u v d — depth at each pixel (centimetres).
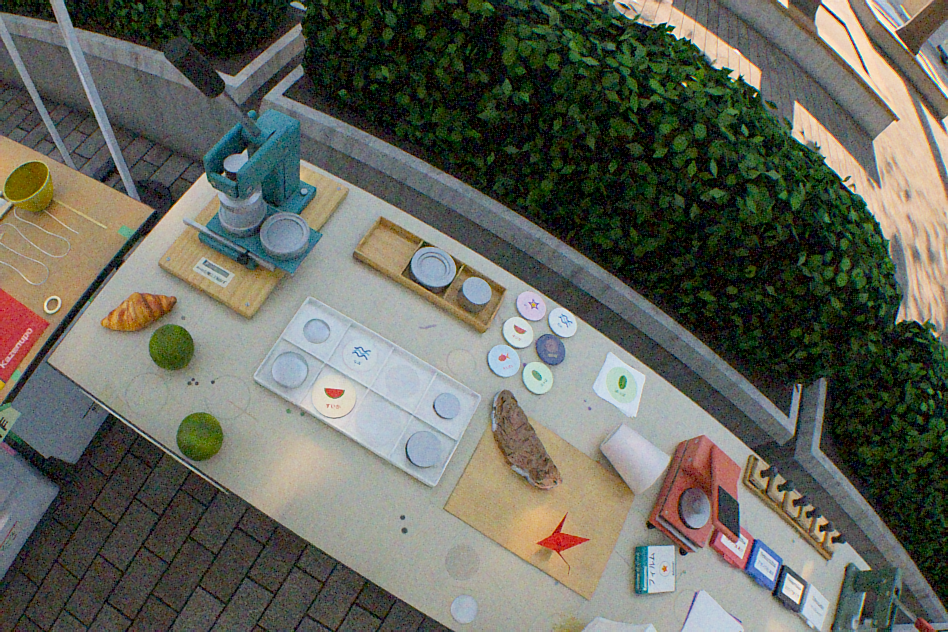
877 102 201.0
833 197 71.3
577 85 81.7
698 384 122.2
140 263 86.3
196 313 84.0
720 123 70.7
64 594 137.2
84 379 80.6
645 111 76.7
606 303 120.5
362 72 110.3
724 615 72.8
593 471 78.9
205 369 81.6
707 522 73.2
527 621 72.9
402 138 124.6
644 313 115.3
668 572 72.9
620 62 76.8
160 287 85.1
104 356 81.7
